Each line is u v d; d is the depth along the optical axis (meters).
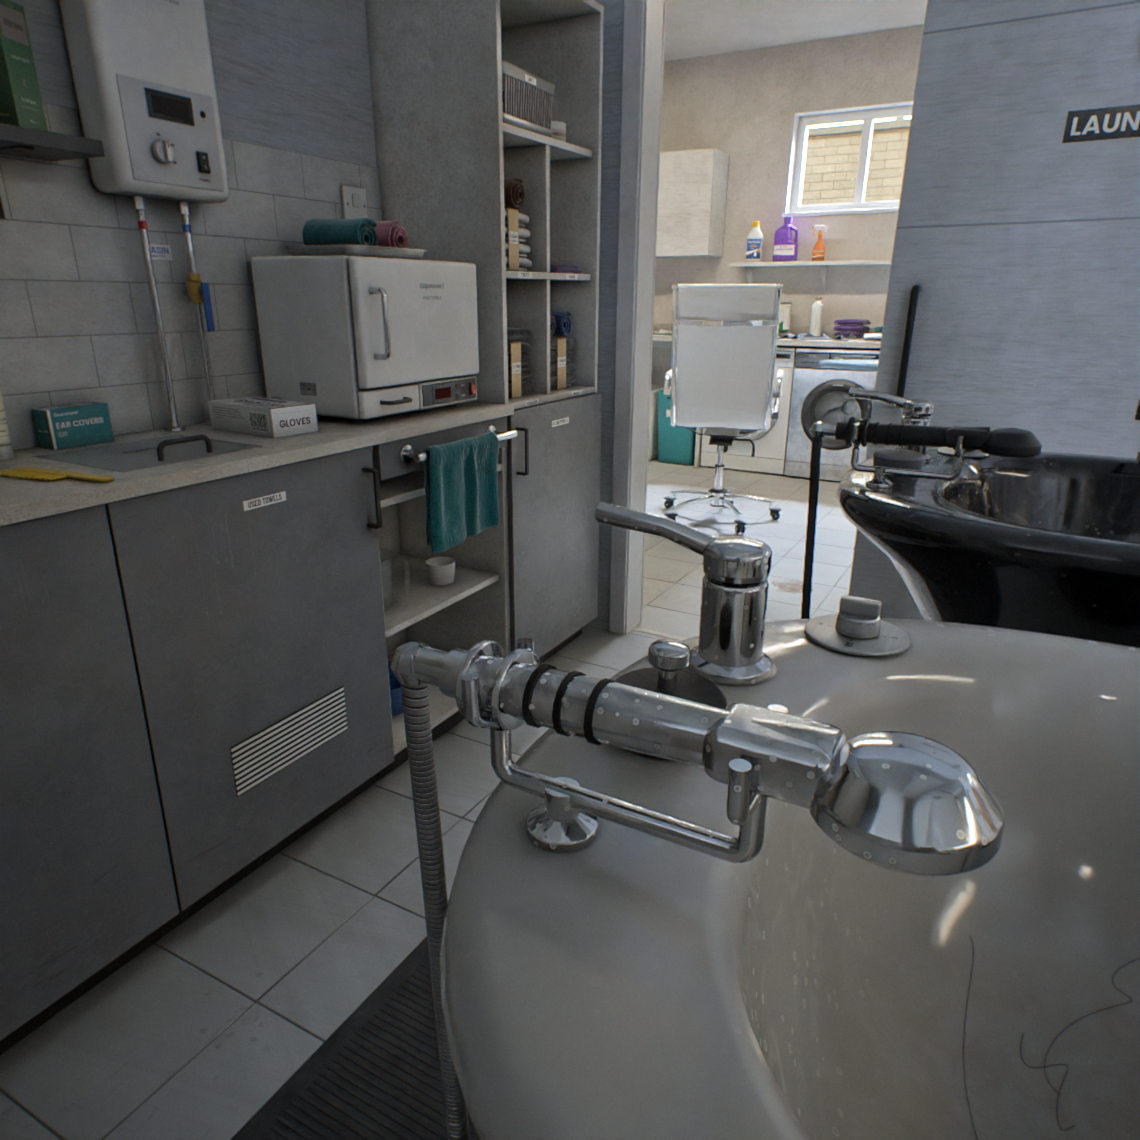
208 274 1.827
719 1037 0.274
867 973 0.519
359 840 1.871
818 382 5.284
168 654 1.425
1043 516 1.249
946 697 0.567
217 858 1.597
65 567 1.246
